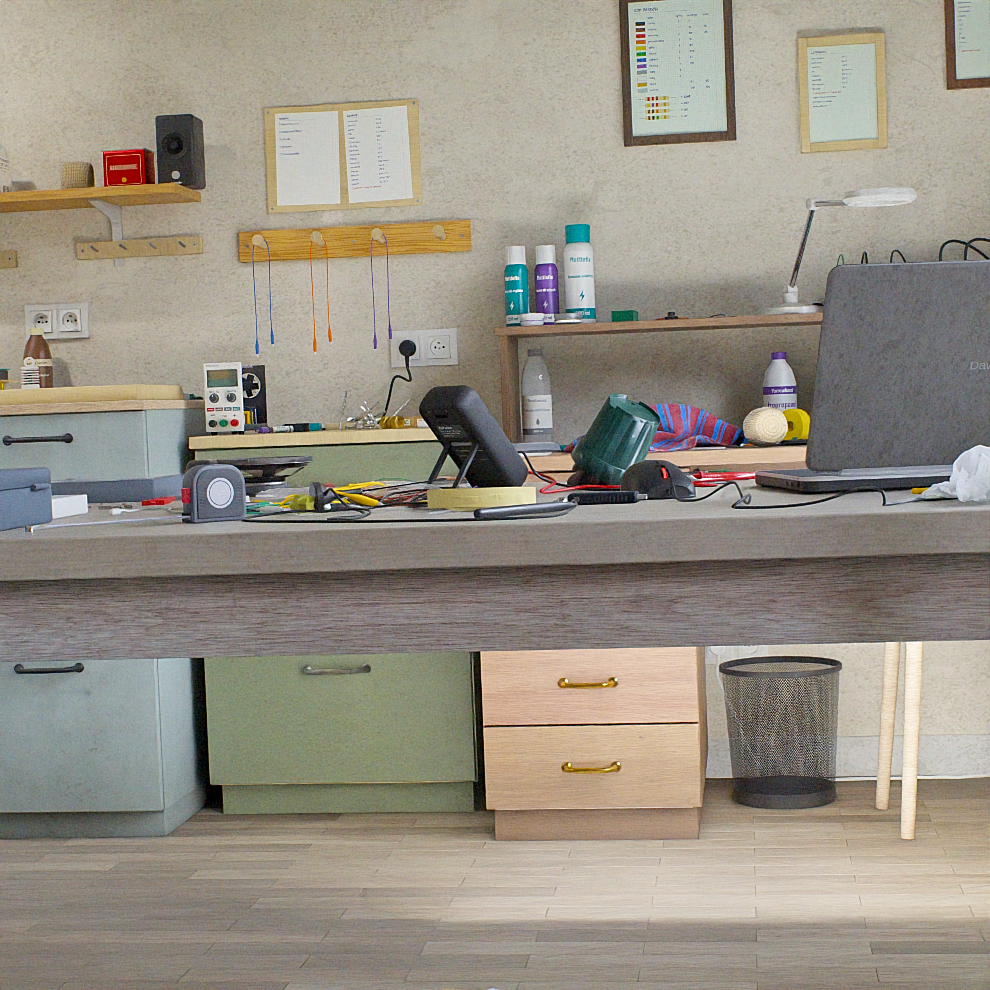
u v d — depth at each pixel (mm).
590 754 3680
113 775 3894
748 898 3260
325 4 4360
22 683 3910
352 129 4357
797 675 3919
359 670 3986
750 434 3644
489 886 3412
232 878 3547
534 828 3757
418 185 4344
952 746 4241
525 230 4325
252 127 4396
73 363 4478
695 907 3215
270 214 4400
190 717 4099
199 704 4169
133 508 2273
